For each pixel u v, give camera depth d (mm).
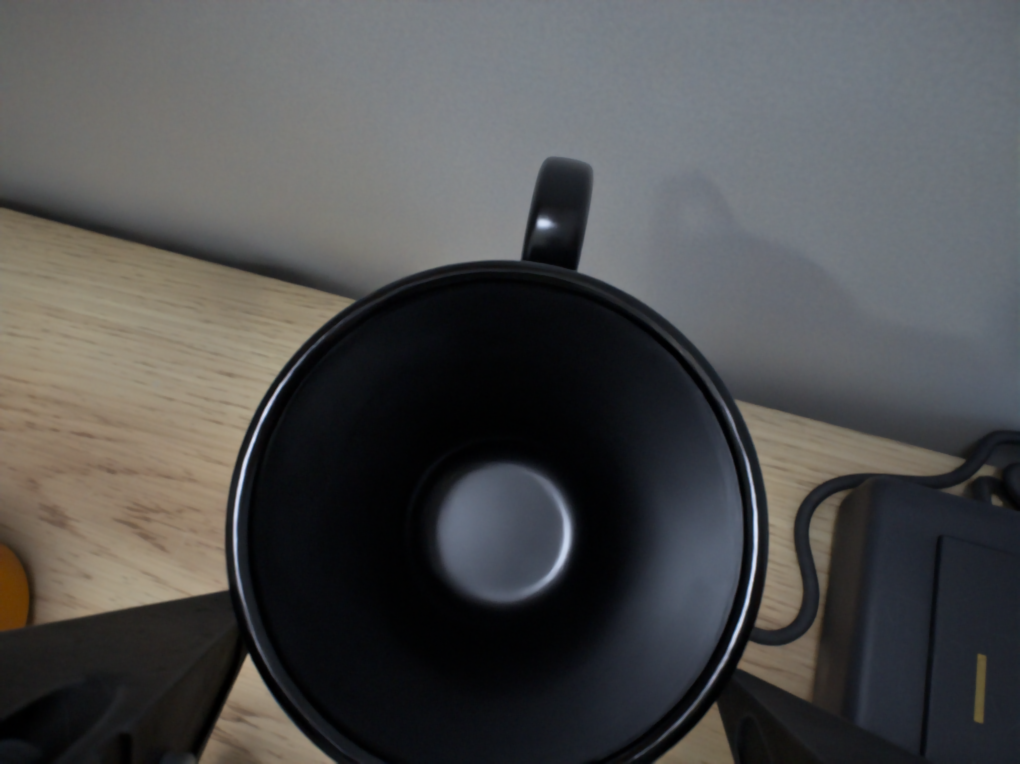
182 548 296
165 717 75
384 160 262
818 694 241
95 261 369
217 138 285
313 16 210
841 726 104
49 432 325
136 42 248
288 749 259
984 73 159
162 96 272
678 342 106
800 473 292
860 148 188
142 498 308
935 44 157
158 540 299
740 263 248
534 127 221
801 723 102
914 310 240
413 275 108
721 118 194
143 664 79
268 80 243
